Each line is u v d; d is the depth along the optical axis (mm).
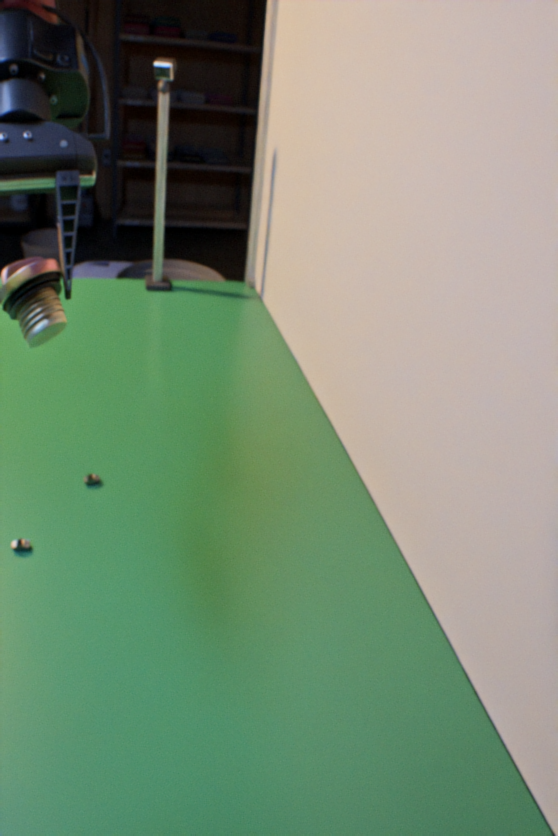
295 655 487
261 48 3857
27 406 796
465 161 487
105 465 700
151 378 898
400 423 616
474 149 473
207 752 407
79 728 413
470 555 478
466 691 460
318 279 882
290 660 483
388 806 377
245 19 4217
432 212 547
